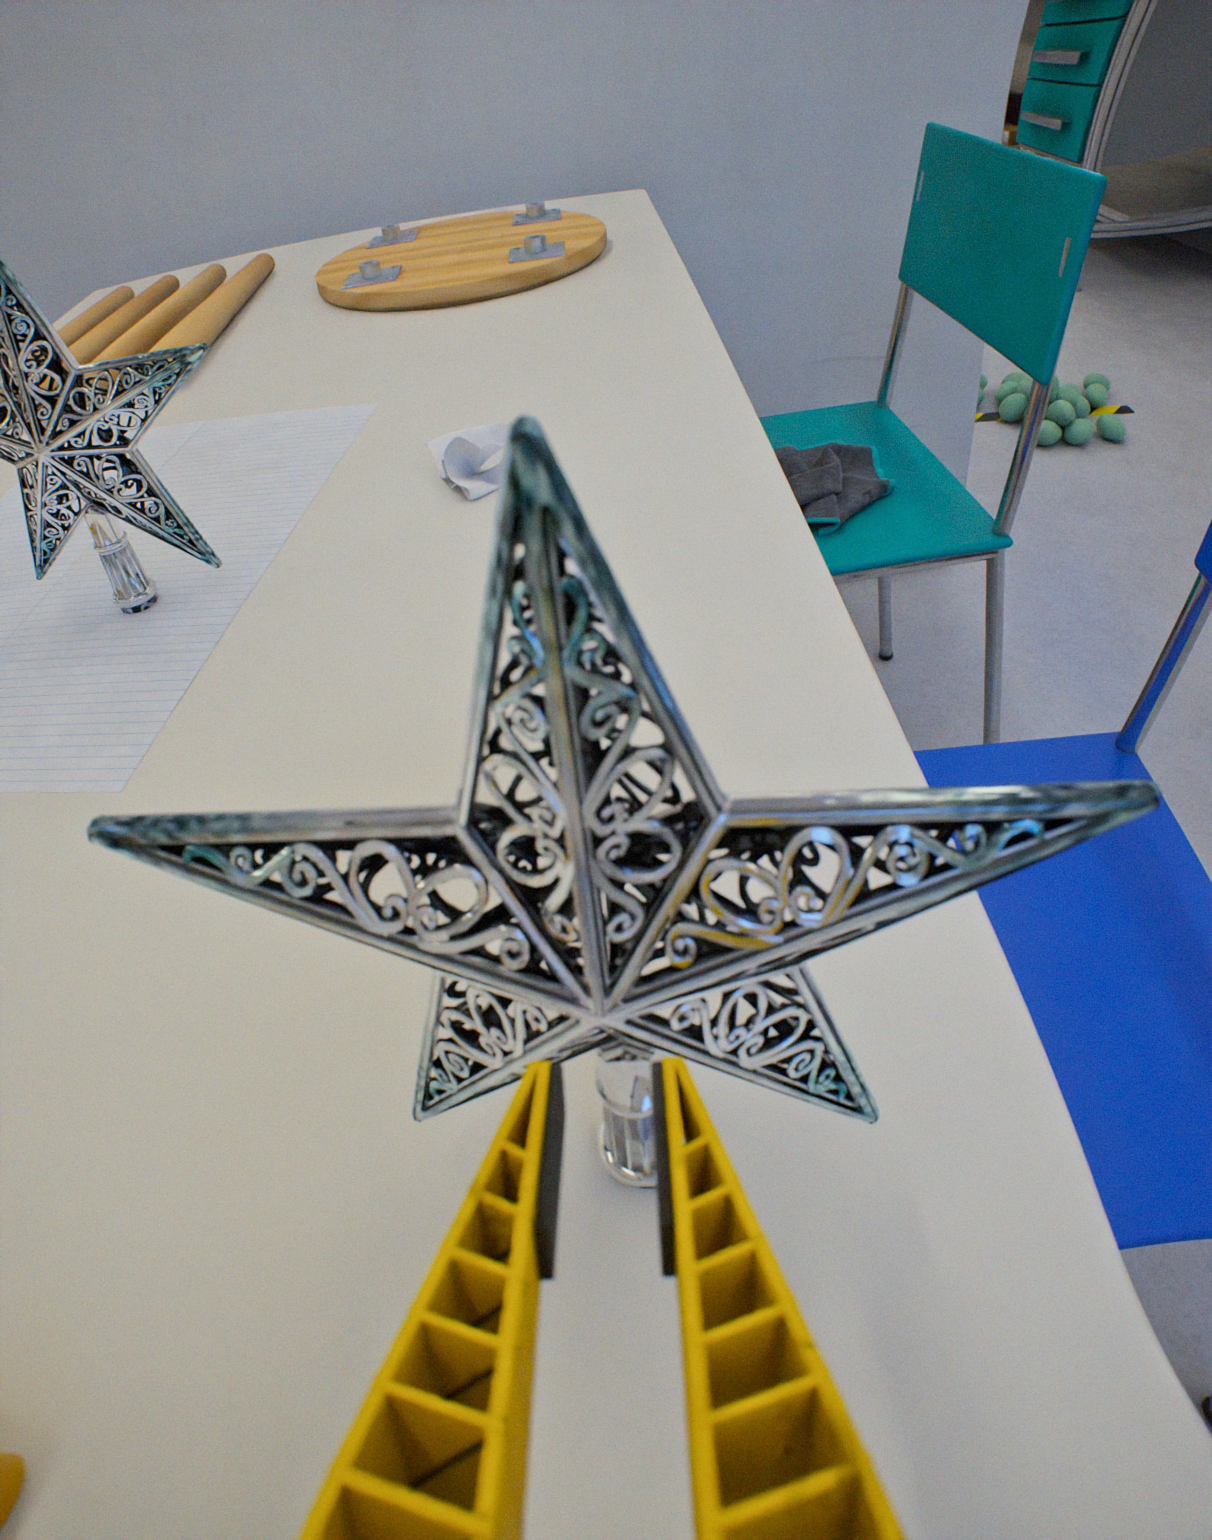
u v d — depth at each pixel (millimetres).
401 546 531
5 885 362
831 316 1426
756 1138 258
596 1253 239
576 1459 202
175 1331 230
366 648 458
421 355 773
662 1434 204
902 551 968
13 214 1229
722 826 161
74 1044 303
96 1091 288
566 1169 257
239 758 405
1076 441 2044
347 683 438
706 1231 110
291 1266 243
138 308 974
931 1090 262
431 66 1152
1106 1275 217
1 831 387
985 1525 186
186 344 803
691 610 452
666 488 548
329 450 645
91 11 1103
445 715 412
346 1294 236
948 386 1512
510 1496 78
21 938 340
